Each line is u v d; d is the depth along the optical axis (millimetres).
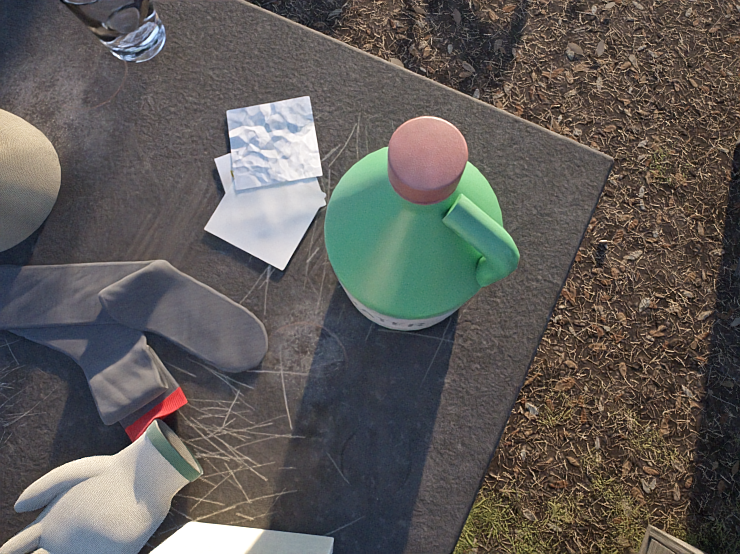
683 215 1062
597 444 965
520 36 1158
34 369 510
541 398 985
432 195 247
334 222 354
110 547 452
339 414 498
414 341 512
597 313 1019
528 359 508
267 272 529
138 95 575
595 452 962
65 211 546
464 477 484
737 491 945
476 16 1171
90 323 514
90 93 576
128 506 461
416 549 471
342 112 568
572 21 1166
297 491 483
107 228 541
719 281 1031
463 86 1132
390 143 245
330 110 569
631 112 1115
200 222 542
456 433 493
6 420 499
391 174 248
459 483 483
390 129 563
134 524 459
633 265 1040
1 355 513
